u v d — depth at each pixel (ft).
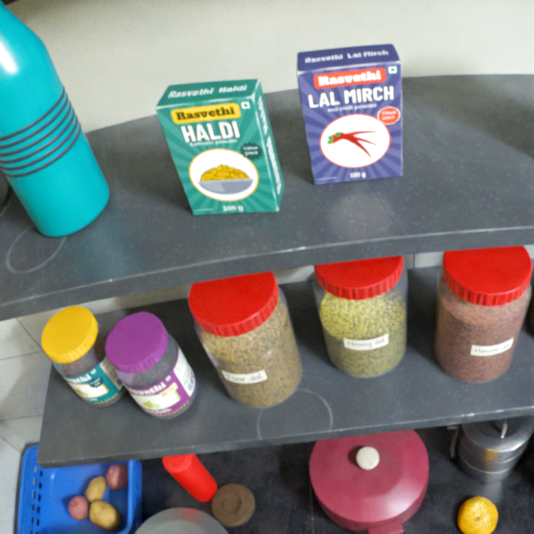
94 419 2.392
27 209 1.407
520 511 3.556
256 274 1.975
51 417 2.410
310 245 1.412
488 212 1.438
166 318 2.615
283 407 2.369
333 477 3.356
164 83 1.668
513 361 2.411
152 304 2.660
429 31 1.614
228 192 1.415
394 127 1.363
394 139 1.397
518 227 1.412
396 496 3.299
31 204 1.372
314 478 3.397
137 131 1.721
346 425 2.318
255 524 3.609
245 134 1.246
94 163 1.442
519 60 1.723
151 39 1.507
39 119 1.168
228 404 2.389
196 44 1.559
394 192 1.486
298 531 3.577
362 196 1.484
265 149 1.293
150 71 1.614
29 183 1.300
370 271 1.951
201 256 1.420
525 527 3.507
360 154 1.433
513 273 1.922
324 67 1.198
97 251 1.463
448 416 2.313
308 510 3.636
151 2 1.389
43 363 2.966
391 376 2.408
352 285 1.928
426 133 1.603
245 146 1.279
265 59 1.653
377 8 1.526
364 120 1.337
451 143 1.577
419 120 1.636
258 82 1.189
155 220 1.498
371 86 1.248
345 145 1.403
